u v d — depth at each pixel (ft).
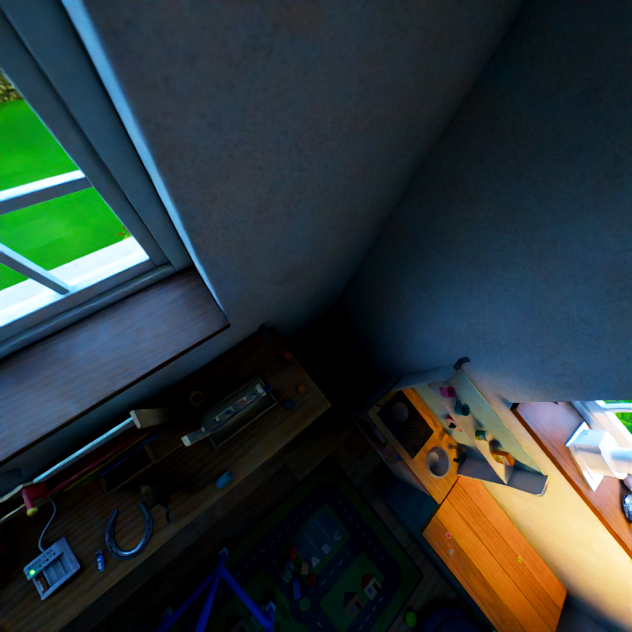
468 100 1.378
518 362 2.113
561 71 1.000
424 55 0.902
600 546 2.297
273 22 0.522
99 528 1.698
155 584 3.093
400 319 3.341
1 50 0.578
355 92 0.873
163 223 1.494
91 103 0.791
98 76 0.746
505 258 1.754
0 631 1.285
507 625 2.687
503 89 1.214
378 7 0.632
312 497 4.182
